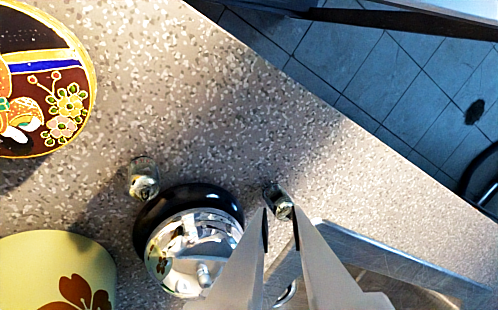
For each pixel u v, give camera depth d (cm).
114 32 17.1
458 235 39.7
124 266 24.4
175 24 17.9
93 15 16.4
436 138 165.0
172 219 20.4
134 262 24.6
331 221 30.2
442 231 38.0
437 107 154.8
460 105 159.8
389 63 133.2
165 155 21.4
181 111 20.4
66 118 15.8
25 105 14.8
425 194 33.4
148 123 20.0
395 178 30.5
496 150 182.2
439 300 54.3
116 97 18.6
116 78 18.2
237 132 22.4
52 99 15.1
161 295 27.2
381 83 136.5
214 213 21.2
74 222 21.3
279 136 23.8
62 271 18.4
